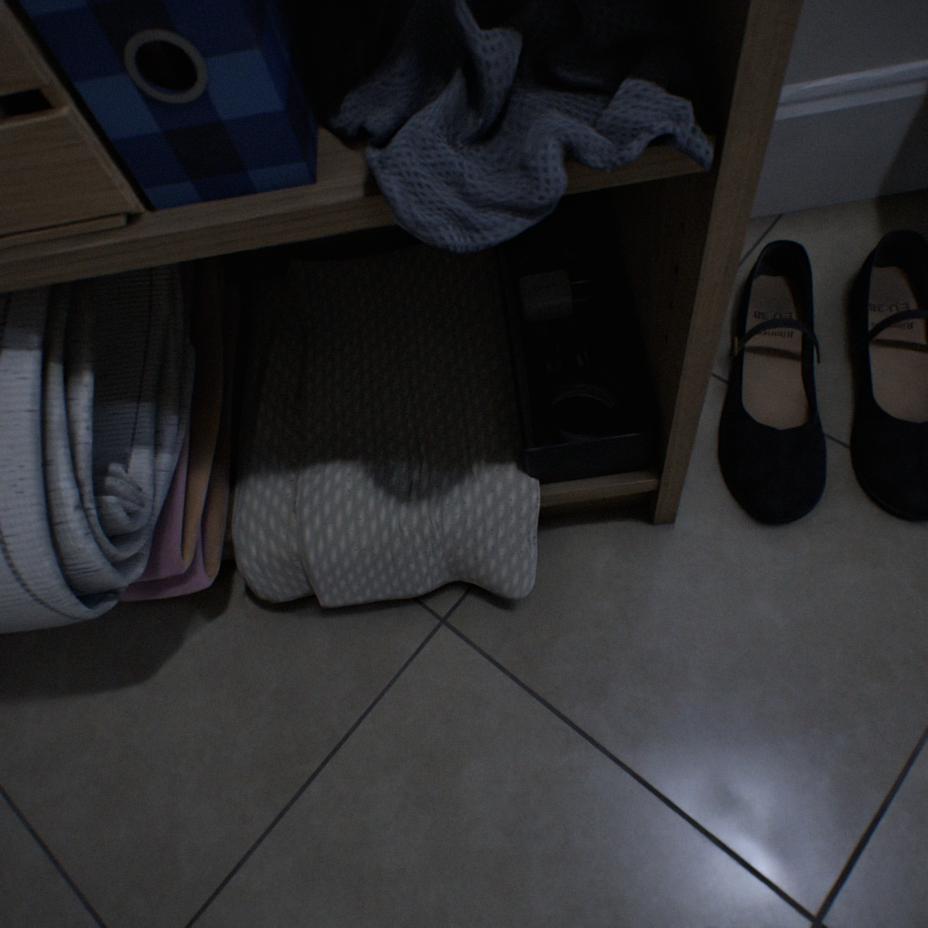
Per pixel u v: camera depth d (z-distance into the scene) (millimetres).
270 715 623
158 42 285
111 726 638
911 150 728
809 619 596
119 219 328
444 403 612
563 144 287
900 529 618
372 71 339
